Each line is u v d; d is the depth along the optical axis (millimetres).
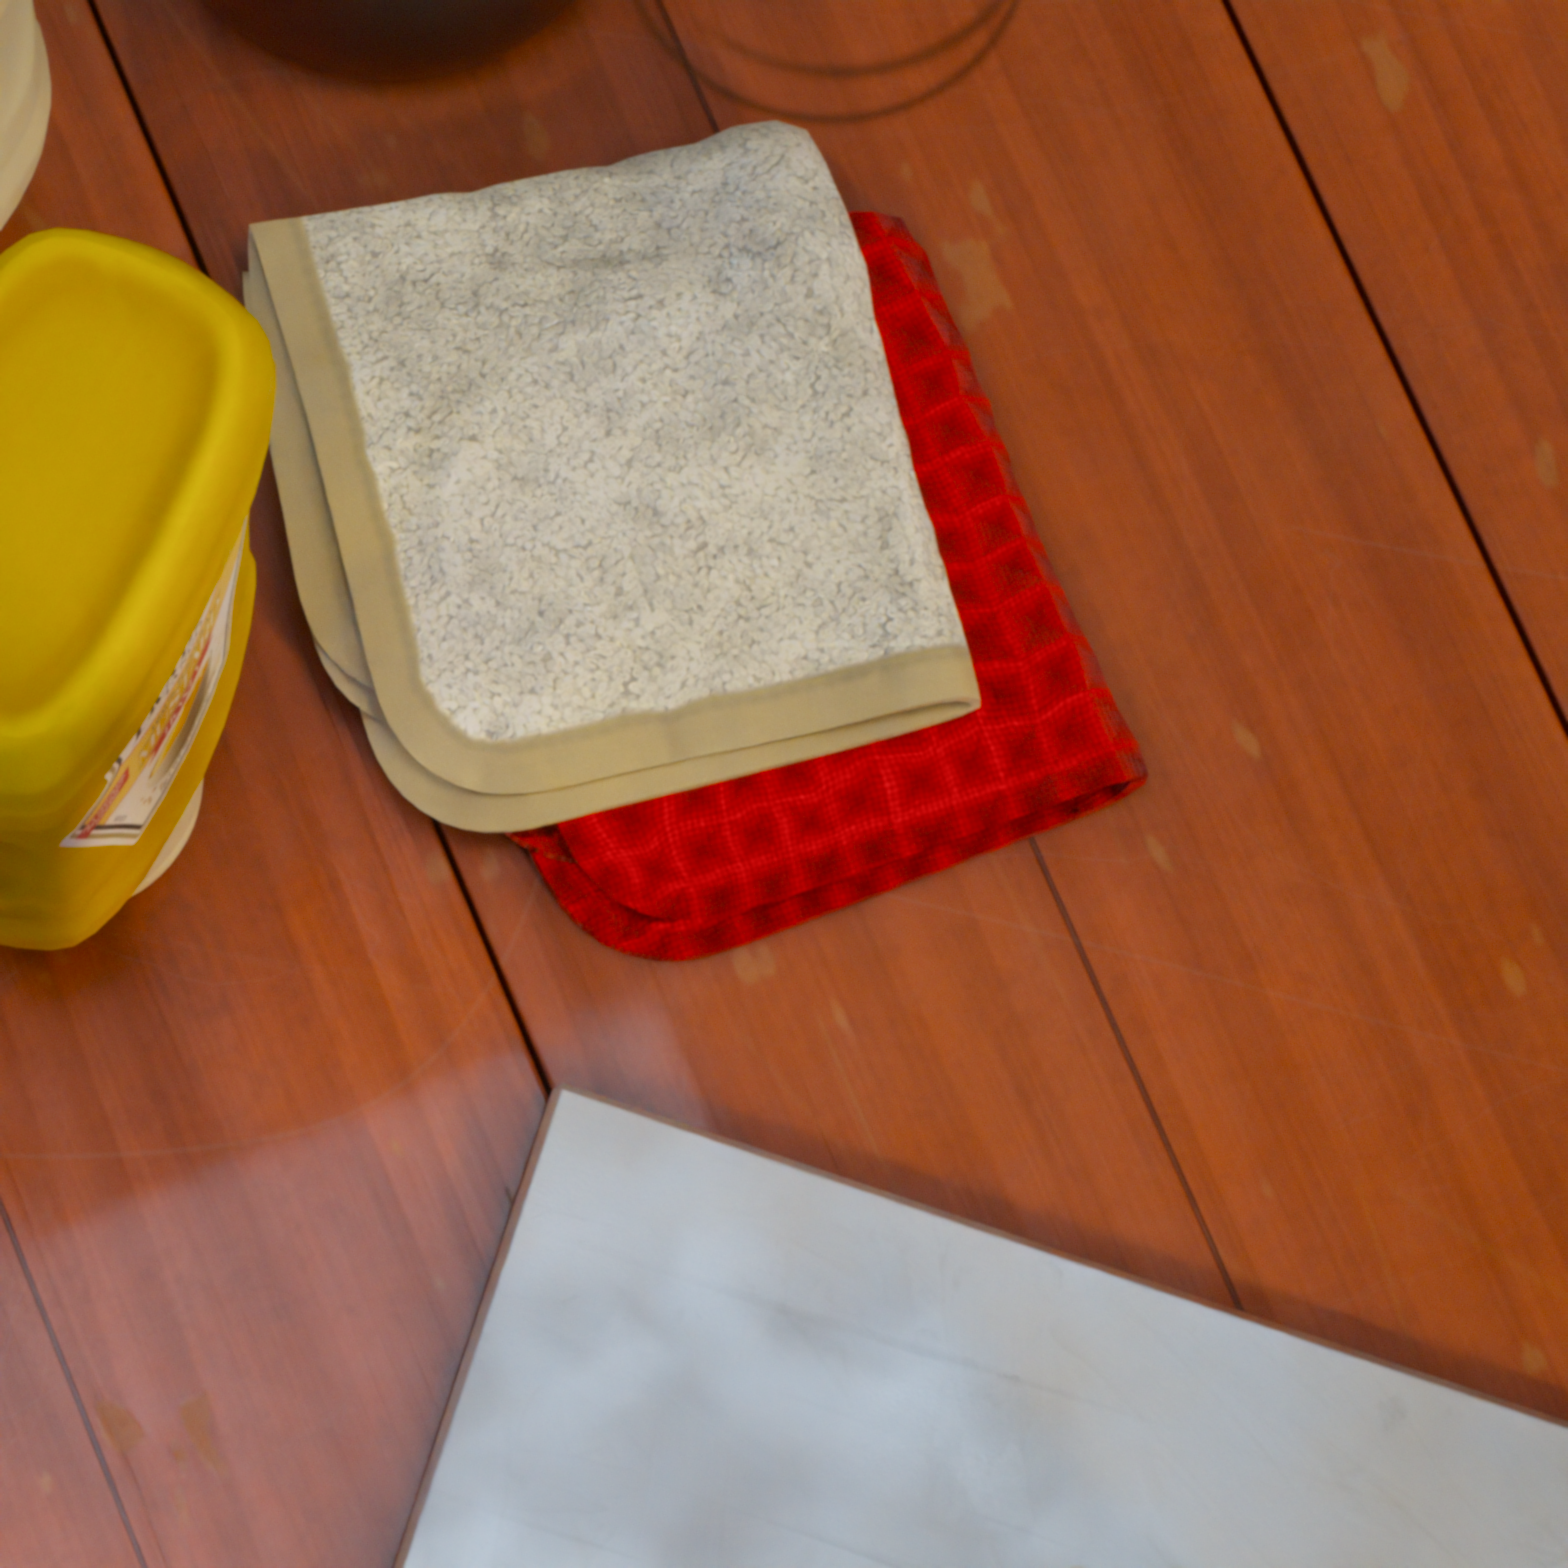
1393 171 682
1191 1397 640
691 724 649
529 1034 659
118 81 685
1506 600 671
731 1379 640
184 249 680
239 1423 648
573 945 661
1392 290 679
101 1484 647
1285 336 678
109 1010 659
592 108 684
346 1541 645
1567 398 675
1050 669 652
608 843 652
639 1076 657
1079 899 662
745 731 650
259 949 661
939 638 647
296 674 668
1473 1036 658
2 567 521
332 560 657
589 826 652
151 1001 659
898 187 682
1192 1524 636
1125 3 687
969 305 678
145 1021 659
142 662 523
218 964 660
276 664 668
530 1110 656
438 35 660
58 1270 652
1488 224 680
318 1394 649
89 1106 656
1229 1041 658
